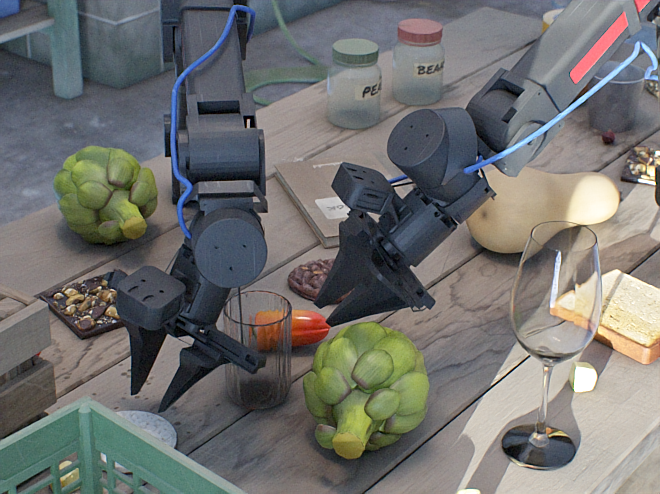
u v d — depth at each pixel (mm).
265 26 4546
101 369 1395
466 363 1418
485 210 1593
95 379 1376
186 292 1219
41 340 1186
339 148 1879
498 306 1520
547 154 1878
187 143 1190
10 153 3679
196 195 1201
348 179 1258
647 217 1719
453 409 1345
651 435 1334
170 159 1835
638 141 1928
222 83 1235
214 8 1313
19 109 3941
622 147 1905
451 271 1592
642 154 1858
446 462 1271
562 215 1613
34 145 3727
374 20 4688
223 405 1342
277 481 1240
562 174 1661
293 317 1411
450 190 1276
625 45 2266
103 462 1140
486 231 1594
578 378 1373
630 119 1944
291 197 1739
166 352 1422
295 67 4239
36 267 1571
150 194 1582
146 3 4063
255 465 1260
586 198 1645
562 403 1359
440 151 1241
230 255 1152
